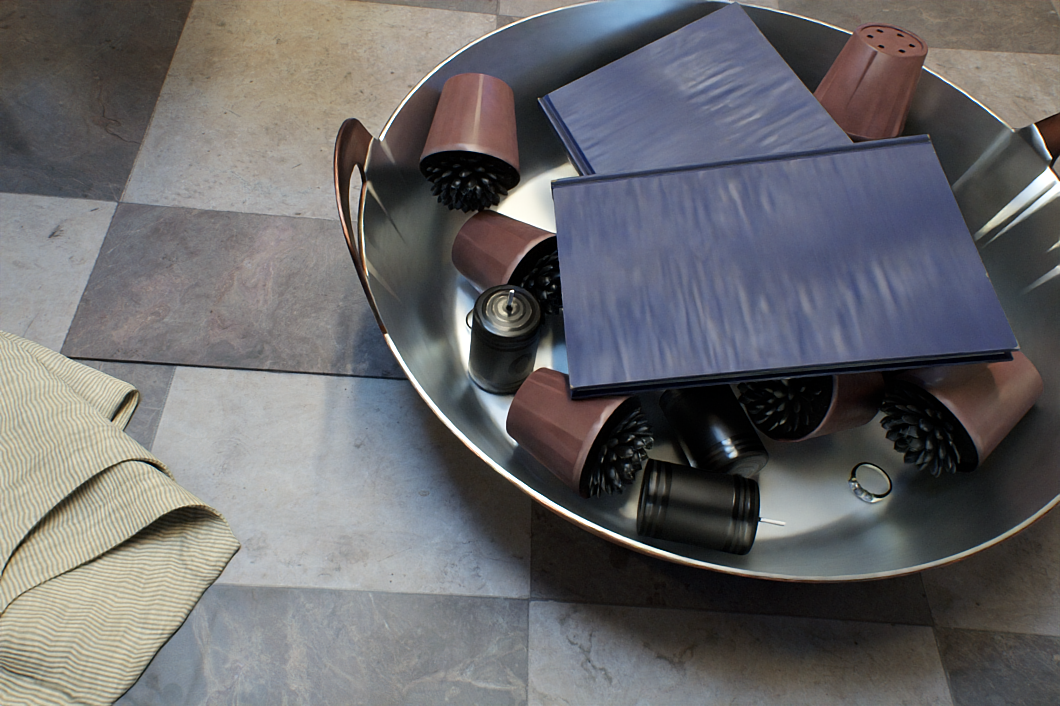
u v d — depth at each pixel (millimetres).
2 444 413
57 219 512
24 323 471
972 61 665
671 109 508
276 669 385
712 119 499
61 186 527
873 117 498
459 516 430
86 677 373
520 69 533
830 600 422
